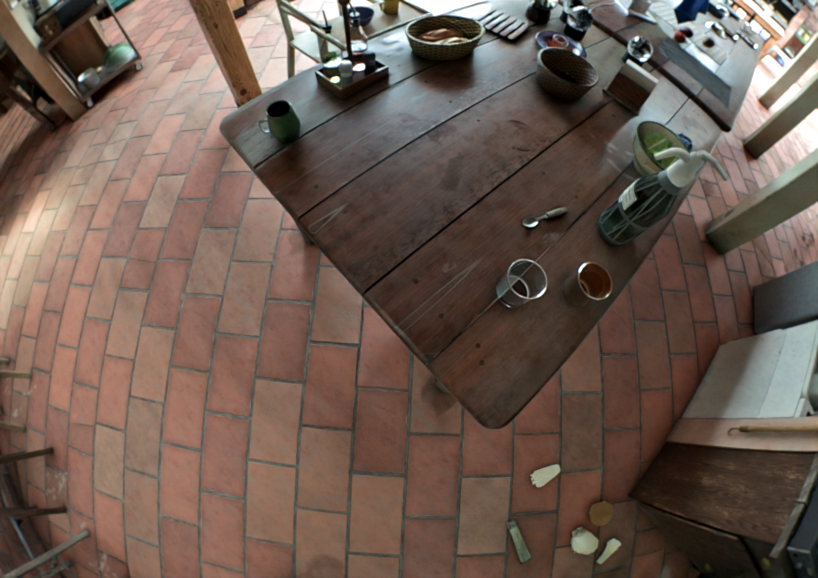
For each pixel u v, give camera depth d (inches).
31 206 60.52
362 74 32.69
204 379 51.30
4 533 26.76
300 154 29.39
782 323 49.82
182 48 79.27
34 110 57.88
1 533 25.88
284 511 45.71
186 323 53.98
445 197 28.50
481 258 26.92
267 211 61.33
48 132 69.17
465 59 34.98
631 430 51.67
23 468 40.72
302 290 56.91
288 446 49.02
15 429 40.71
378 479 48.25
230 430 49.08
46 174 63.72
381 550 44.64
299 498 46.57
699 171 32.39
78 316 52.72
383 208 27.88
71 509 40.39
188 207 61.10
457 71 34.10
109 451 45.57
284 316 55.40
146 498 43.82
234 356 52.83
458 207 28.25
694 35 45.73
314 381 52.41
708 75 40.25
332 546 44.43
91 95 73.72
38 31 43.70
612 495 48.05
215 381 51.34
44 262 55.76
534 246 27.52
